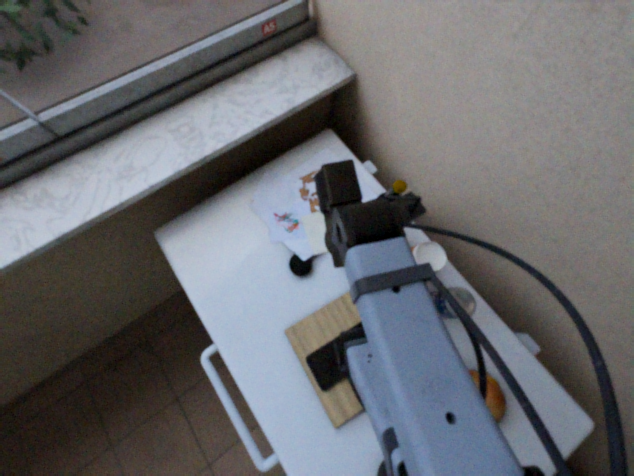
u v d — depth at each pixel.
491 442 0.155
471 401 0.169
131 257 0.865
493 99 0.426
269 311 0.590
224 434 1.229
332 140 0.737
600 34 0.295
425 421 0.163
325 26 0.659
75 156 0.570
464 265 0.737
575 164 0.383
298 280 0.613
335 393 0.529
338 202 0.325
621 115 0.317
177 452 1.206
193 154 0.575
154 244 0.884
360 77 0.657
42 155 0.543
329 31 0.657
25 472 1.179
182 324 1.378
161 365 1.318
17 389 1.148
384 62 0.567
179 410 1.257
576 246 0.449
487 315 0.593
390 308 0.207
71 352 1.173
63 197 0.539
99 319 1.080
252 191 0.684
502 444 0.154
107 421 1.241
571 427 0.528
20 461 1.191
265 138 0.787
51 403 1.262
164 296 1.296
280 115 0.615
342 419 0.515
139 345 1.345
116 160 0.568
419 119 0.575
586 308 0.500
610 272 0.428
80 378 1.296
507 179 0.483
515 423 0.529
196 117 0.607
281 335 0.575
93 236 0.688
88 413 1.250
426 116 0.555
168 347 1.343
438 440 0.157
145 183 0.552
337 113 0.841
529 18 0.336
